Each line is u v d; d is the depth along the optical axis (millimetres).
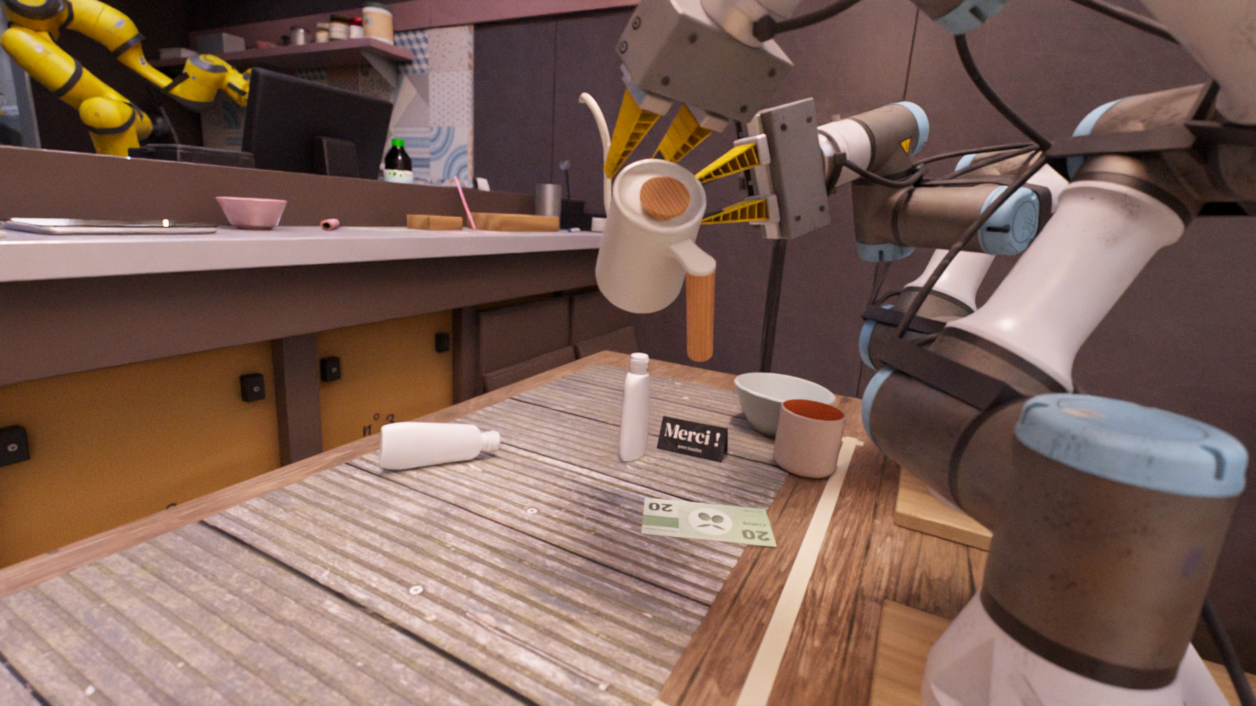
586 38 1894
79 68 1616
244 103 1916
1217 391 1332
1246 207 351
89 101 1576
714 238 1815
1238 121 301
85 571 454
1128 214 368
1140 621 268
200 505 560
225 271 756
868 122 571
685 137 468
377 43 2074
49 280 602
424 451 652
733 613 455
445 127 2213
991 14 347
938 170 1508
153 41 2706
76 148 2520
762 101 450
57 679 355
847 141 553
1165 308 1349
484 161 2169
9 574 447
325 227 1013
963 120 1464
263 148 1295
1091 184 382
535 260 1380
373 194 1222
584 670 388
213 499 572
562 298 1559
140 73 1786
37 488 671
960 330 402
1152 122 368
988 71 1423
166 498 796
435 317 1204
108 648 381
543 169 2057
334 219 1060
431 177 2288
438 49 2163
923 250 1556
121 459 741
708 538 555
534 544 528
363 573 473
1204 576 265
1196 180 350
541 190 1634
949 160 1493
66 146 2490
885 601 454
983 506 331
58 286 610
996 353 377
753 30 374
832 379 1725
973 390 364
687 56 384
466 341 1257
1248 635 1376
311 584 455
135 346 680
